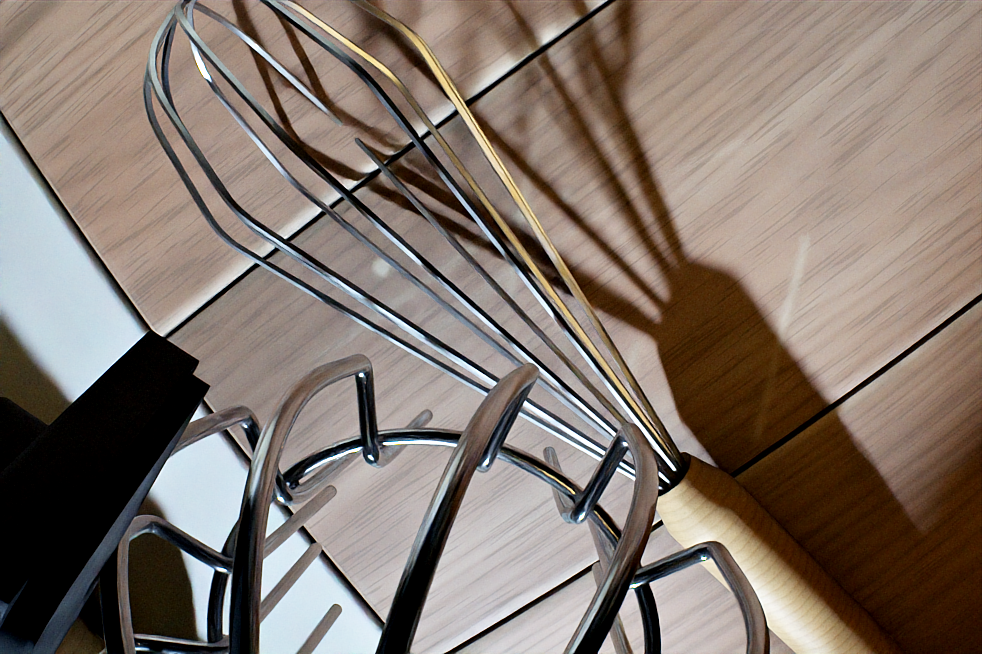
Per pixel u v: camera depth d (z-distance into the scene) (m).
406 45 0.211
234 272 0.223
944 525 0.227
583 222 0.217
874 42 0.206
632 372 0.223
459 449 0.081
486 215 0.218
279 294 0.223
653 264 0.218
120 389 0.061
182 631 0.243
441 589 0.236
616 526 0.127
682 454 0.208
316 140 0.216
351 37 0.211
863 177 0.212
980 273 0.215
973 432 0.222
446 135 0.214
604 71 0.210
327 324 0.224
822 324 0.219
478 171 0.216
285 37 0.212
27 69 0.215
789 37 0.207
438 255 0.220
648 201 0.215
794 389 0.222
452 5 0.209
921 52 0.206
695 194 0.214
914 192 0.212
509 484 0.230
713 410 0.224
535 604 0.237
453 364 0.225
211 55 0.157
